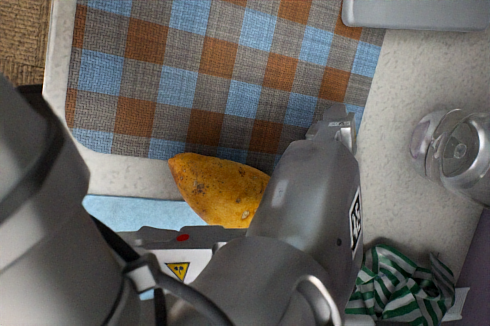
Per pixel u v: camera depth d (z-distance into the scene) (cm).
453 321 46.9
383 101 35.5
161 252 19.0
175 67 27.8
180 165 27.5
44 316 8.8
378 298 40.6
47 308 8.9
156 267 12.4
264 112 31.3
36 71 103.8
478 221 45.3
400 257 39.2
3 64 100.7
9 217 7.8
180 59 27.8
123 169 28.6
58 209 8.7
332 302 14.3
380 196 38.6
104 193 28.6
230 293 12.5
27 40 101.2
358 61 33.2
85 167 10.6
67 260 9.4
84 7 24.7
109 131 27.4
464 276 46.3
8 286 8.3
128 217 29.4
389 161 37.8
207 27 27.8
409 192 39.9
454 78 37.9
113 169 28.4
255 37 29.3
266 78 30.5
